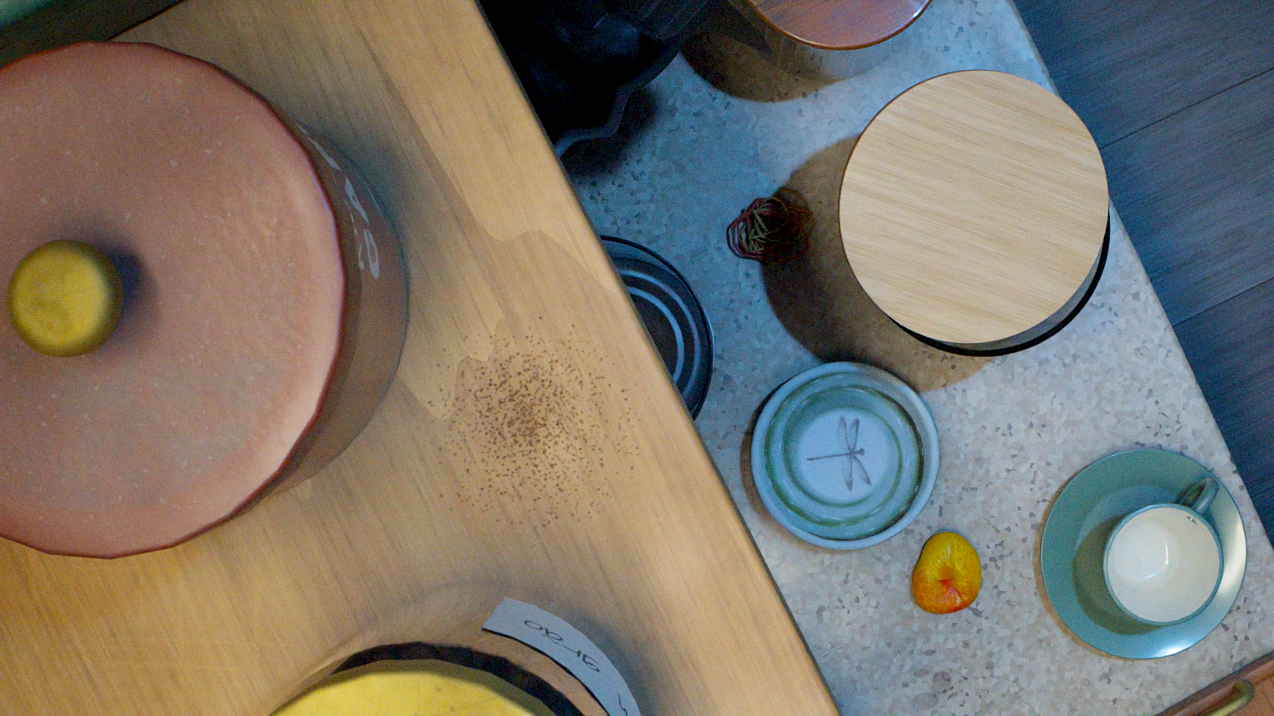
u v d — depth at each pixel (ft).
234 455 1.172
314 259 1.150
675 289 3.172
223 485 1.175
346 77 1.415
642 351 1.468
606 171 3.140
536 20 3.038
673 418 1.480
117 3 1.311
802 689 1.527
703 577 1.506
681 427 1.482
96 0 1.279
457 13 1.409
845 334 3.213
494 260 1.449
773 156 3.148
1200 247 6.040
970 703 3.349
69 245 1.077
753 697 1.526
